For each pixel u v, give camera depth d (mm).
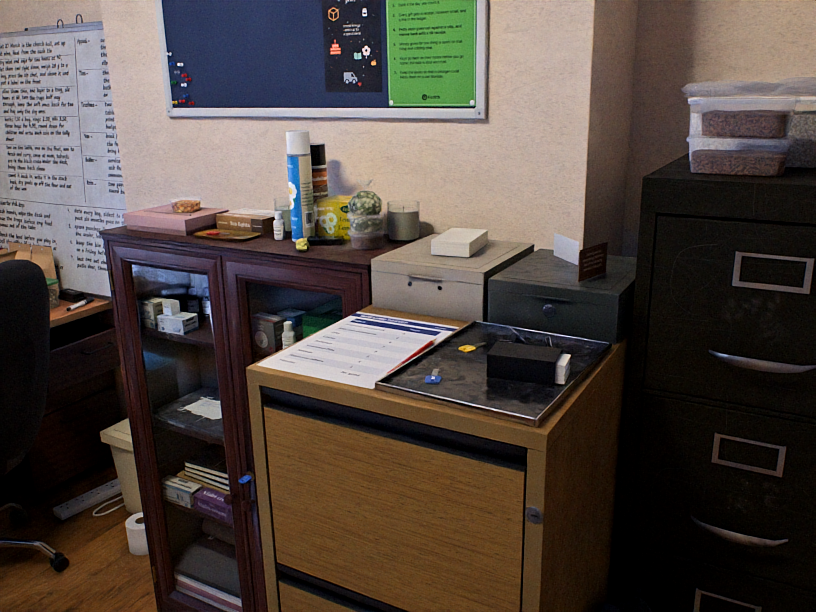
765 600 1236
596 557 1256
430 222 1662
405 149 1643
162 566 2059
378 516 1079
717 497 1229
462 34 1497
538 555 956
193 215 1757
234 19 1767
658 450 1259
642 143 1721
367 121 1672
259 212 1802
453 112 1547
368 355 1169
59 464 2703
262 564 1841
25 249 2772
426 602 1078
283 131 1796
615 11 1491
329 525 1135
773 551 1207
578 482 1073
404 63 1578
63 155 2655
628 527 1325
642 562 1331
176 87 1916
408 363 1107
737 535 1196
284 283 1558
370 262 1442
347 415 1080
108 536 2517
